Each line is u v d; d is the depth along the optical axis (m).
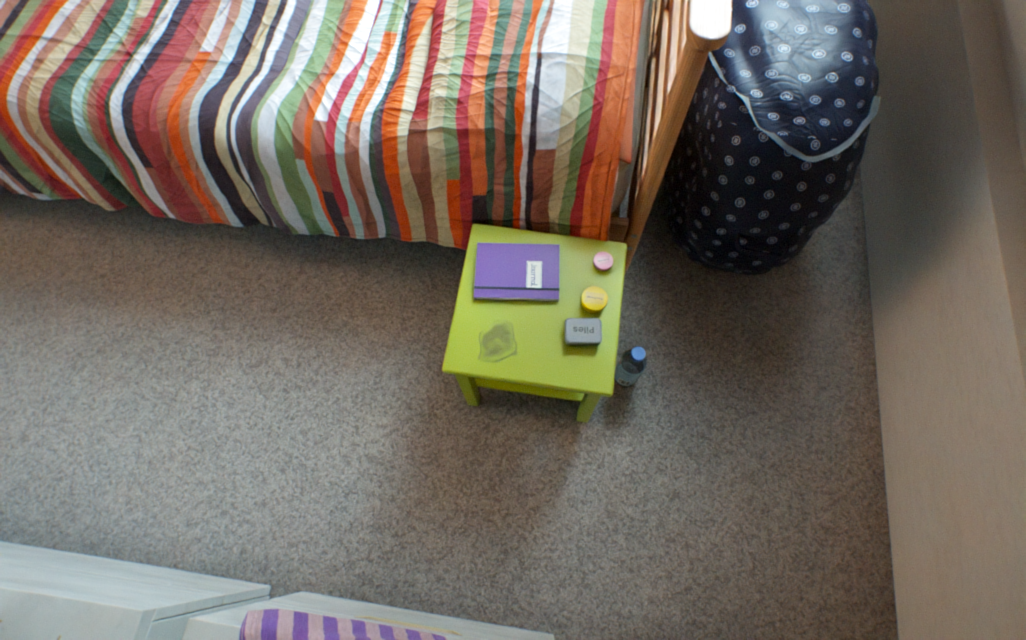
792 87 1.075
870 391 1.517
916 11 1.594
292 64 1.257
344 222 1.367
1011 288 1.130
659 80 1.172
